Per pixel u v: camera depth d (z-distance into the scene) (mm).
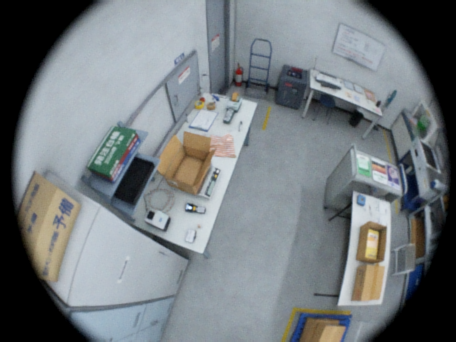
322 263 2114
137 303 1012
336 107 3544
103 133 1086
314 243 2254
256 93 3661
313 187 2655
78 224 566
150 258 1096
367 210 1731
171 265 1531
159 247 1210
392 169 1802
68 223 530
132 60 1089
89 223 573
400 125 2828
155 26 1126
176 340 1605
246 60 3367
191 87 2106
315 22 2245
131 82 1183
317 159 2898
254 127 3195
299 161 2873
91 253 555
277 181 2701
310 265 2112
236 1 2319
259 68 3209
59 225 481
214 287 1998
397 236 2192
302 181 2703
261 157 2897
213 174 1762
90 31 626
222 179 1799
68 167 845
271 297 1930
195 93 2267
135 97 1294
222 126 2124
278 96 3323
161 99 1657
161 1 1009
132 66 1119
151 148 1757
